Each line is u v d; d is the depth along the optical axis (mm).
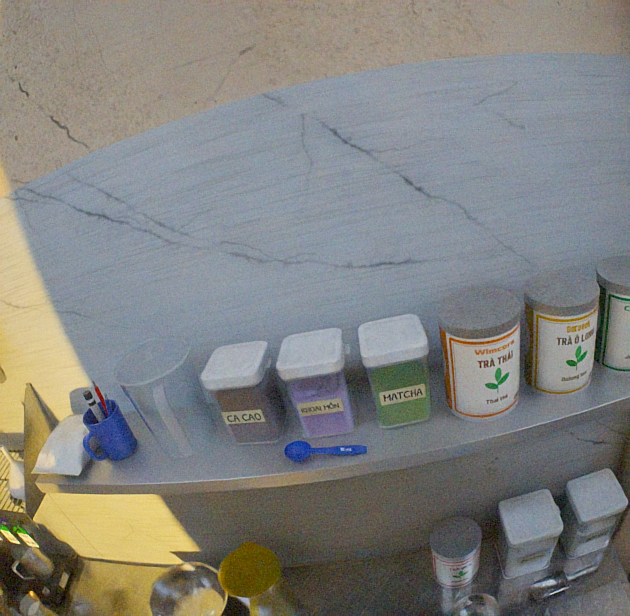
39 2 523
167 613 1012
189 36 581
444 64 594
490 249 729
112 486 712
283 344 721
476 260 739
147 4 550
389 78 609
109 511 1094
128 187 690
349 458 670
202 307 790
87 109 628
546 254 729
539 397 674
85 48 577
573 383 636
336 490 1000
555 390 651
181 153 666
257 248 738
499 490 1007
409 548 1120
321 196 697
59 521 1157
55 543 1236
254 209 708
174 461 742
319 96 625
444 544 929
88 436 715
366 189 691
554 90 597
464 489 1001
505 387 636
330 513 1042
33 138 645
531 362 673
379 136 652
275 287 770
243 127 648
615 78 572
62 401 908
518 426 633
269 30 580
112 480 719
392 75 607
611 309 620
